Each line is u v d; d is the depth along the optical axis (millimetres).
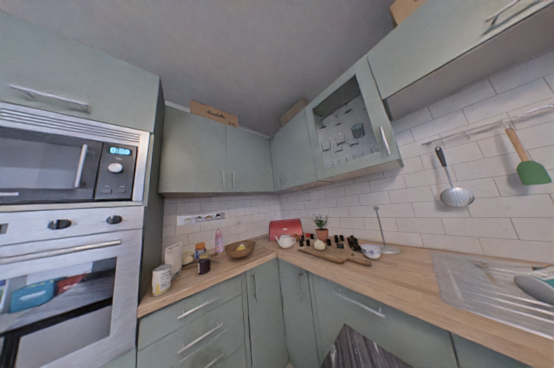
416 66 537
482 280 410
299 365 757
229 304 691
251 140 1352
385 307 438
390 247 737
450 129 635
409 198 757
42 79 444
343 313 557
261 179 1327
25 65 426
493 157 535
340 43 886
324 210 1245
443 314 314
